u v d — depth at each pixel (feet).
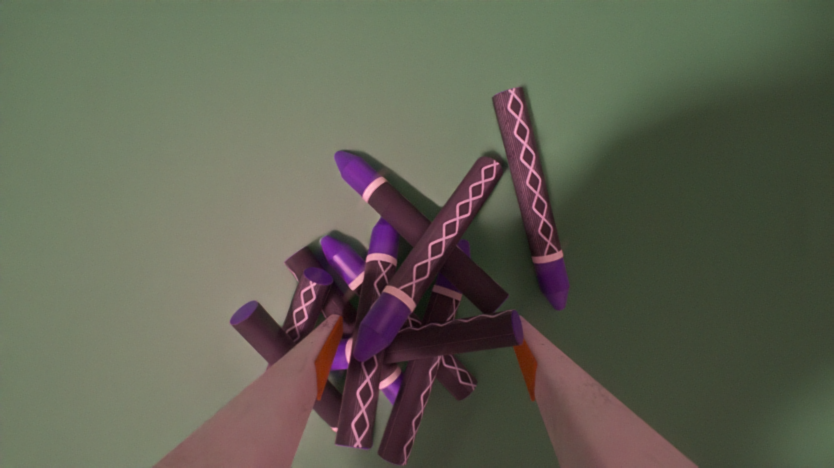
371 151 0.609
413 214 0.558
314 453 0.682
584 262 0.605
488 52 0.577
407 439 0.544
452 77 0.586
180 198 0.642
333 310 0.604
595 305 0.612
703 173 0.575
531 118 0.584
